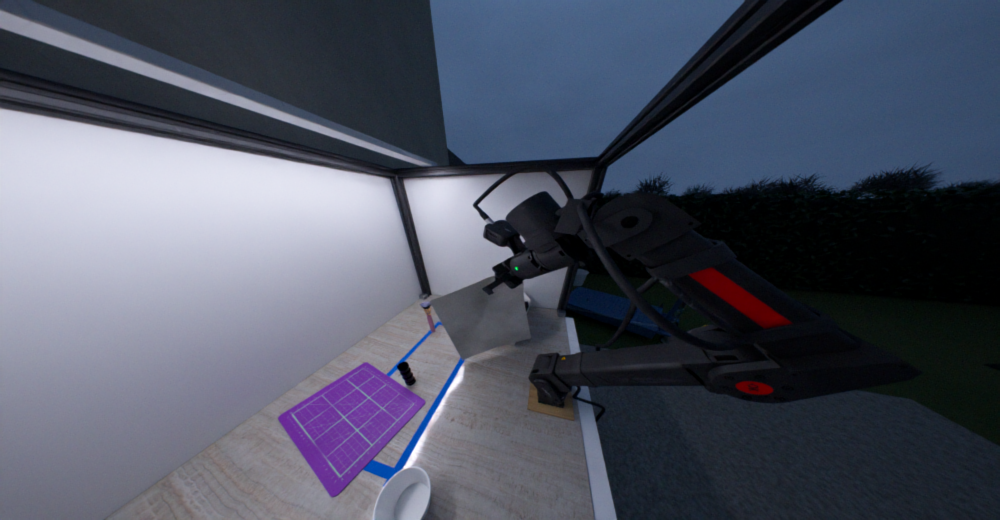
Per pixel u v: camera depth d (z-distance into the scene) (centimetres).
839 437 89.7
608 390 112.9
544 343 58.1
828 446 86.3
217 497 27.2
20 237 19.1
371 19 53.1
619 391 112.3
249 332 35.7
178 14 27.8
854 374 14.5
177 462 30.2
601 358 29.8
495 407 39.4
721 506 69.0
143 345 26.1
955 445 86.6
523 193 56.2
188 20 28.6
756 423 95.5
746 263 249.1
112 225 23.1
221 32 31.4
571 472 29.7
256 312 36.2
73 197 21.0
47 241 20.2
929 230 190.2
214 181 29.5
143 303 25.6
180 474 29.5
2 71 16.6
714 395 109.8
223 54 31.9
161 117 23.8
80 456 23.3
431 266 81.1
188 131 25.3
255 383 37.6
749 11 11.0
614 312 171.4
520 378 46.2
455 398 41.3
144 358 26.3
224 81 19.8
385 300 67.1
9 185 18.4
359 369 48.5
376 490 27.9
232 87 20.3
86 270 22.1
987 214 175.2
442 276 82.8
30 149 18.9
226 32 31.8
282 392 42.1
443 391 42.9
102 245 22.7
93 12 23.0
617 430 92.6
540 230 20.4
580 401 40.9
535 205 19.8
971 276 200.4
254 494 27.5
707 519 66.1
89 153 21.4
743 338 15.7
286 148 35.1
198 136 26.1
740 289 16.1
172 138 25.8
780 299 15.2
